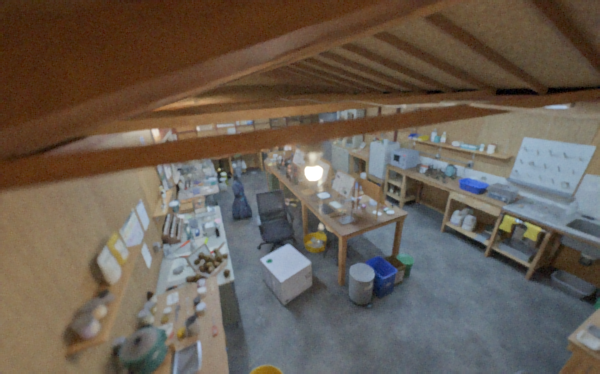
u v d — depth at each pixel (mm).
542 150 2987
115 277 1344
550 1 1412
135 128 1710
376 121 1132
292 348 2331
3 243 824
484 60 2505
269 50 308
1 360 732
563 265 3046
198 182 4870
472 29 1943
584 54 1816
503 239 3467
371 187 2891
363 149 6242
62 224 1145
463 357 2172
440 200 4539
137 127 1713
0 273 790
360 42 2753
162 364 1316
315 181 4259
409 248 3653
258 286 3100
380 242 3832
